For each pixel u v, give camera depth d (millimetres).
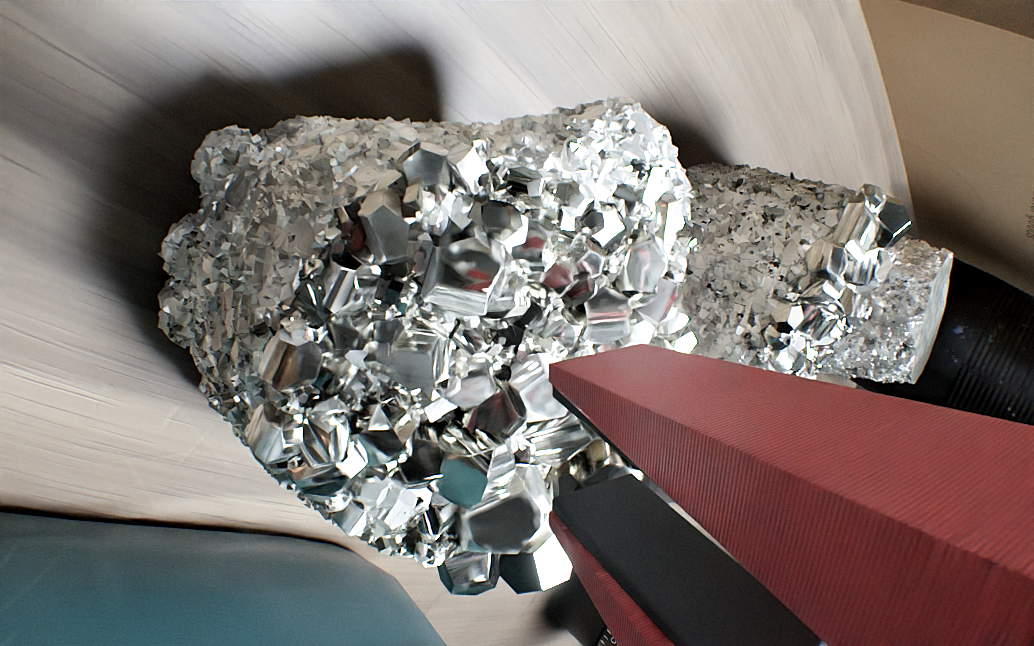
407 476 84
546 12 125
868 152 268
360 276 69
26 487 95
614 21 138
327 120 91
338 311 69
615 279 97
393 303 73
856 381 370
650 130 94
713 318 160
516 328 86
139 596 93
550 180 81
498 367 89
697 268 162
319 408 72
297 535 146
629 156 91
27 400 90
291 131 92
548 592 251
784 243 144
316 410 72
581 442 95
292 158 84
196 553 113
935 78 219
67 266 87
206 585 106
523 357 88
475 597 215
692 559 60
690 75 163
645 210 95
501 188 80
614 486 73
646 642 53
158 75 85
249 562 120
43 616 77
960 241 350
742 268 152
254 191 82
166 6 80
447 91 120
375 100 111
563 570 103
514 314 83
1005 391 282
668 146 100
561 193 82
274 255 75
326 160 78
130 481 110
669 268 103
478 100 125
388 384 76
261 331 72
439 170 71
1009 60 176
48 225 83
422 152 71
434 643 136
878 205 138
